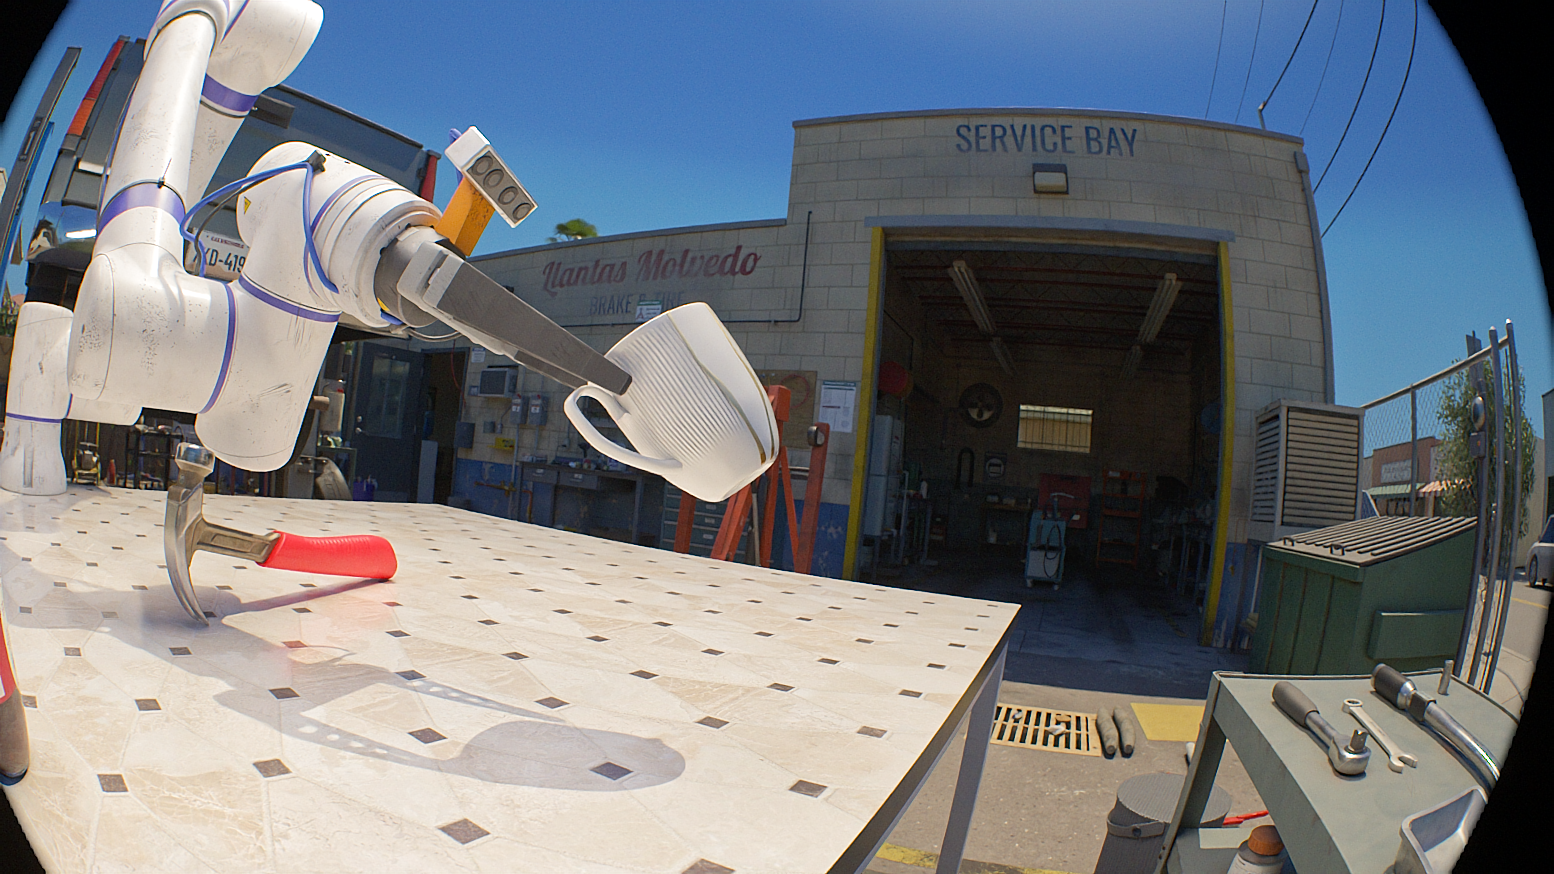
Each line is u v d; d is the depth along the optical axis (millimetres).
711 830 262
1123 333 10128
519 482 6522
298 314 416
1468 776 158
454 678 403
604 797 280
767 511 3581
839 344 5790
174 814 148
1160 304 6105
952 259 8293
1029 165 5108
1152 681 3388
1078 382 11154
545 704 389
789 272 6038
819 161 5974
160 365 318
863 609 834
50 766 105
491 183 402
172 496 335
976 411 12347
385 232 380
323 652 389
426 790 250
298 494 3975
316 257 376
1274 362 4123
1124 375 9736
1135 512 10209
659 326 350
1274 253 4109
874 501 6954
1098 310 9186
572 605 682
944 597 975
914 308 10034
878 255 5671
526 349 340
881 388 8122
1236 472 4255
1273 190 4083
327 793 219
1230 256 4308
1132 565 10450
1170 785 1262
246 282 394
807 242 5920
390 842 200
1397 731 343
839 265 5832
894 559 7617
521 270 7555
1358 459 3098
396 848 197
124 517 602
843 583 1043
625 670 485
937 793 2036
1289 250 4036
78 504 571
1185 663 3779
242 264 1689
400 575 685
